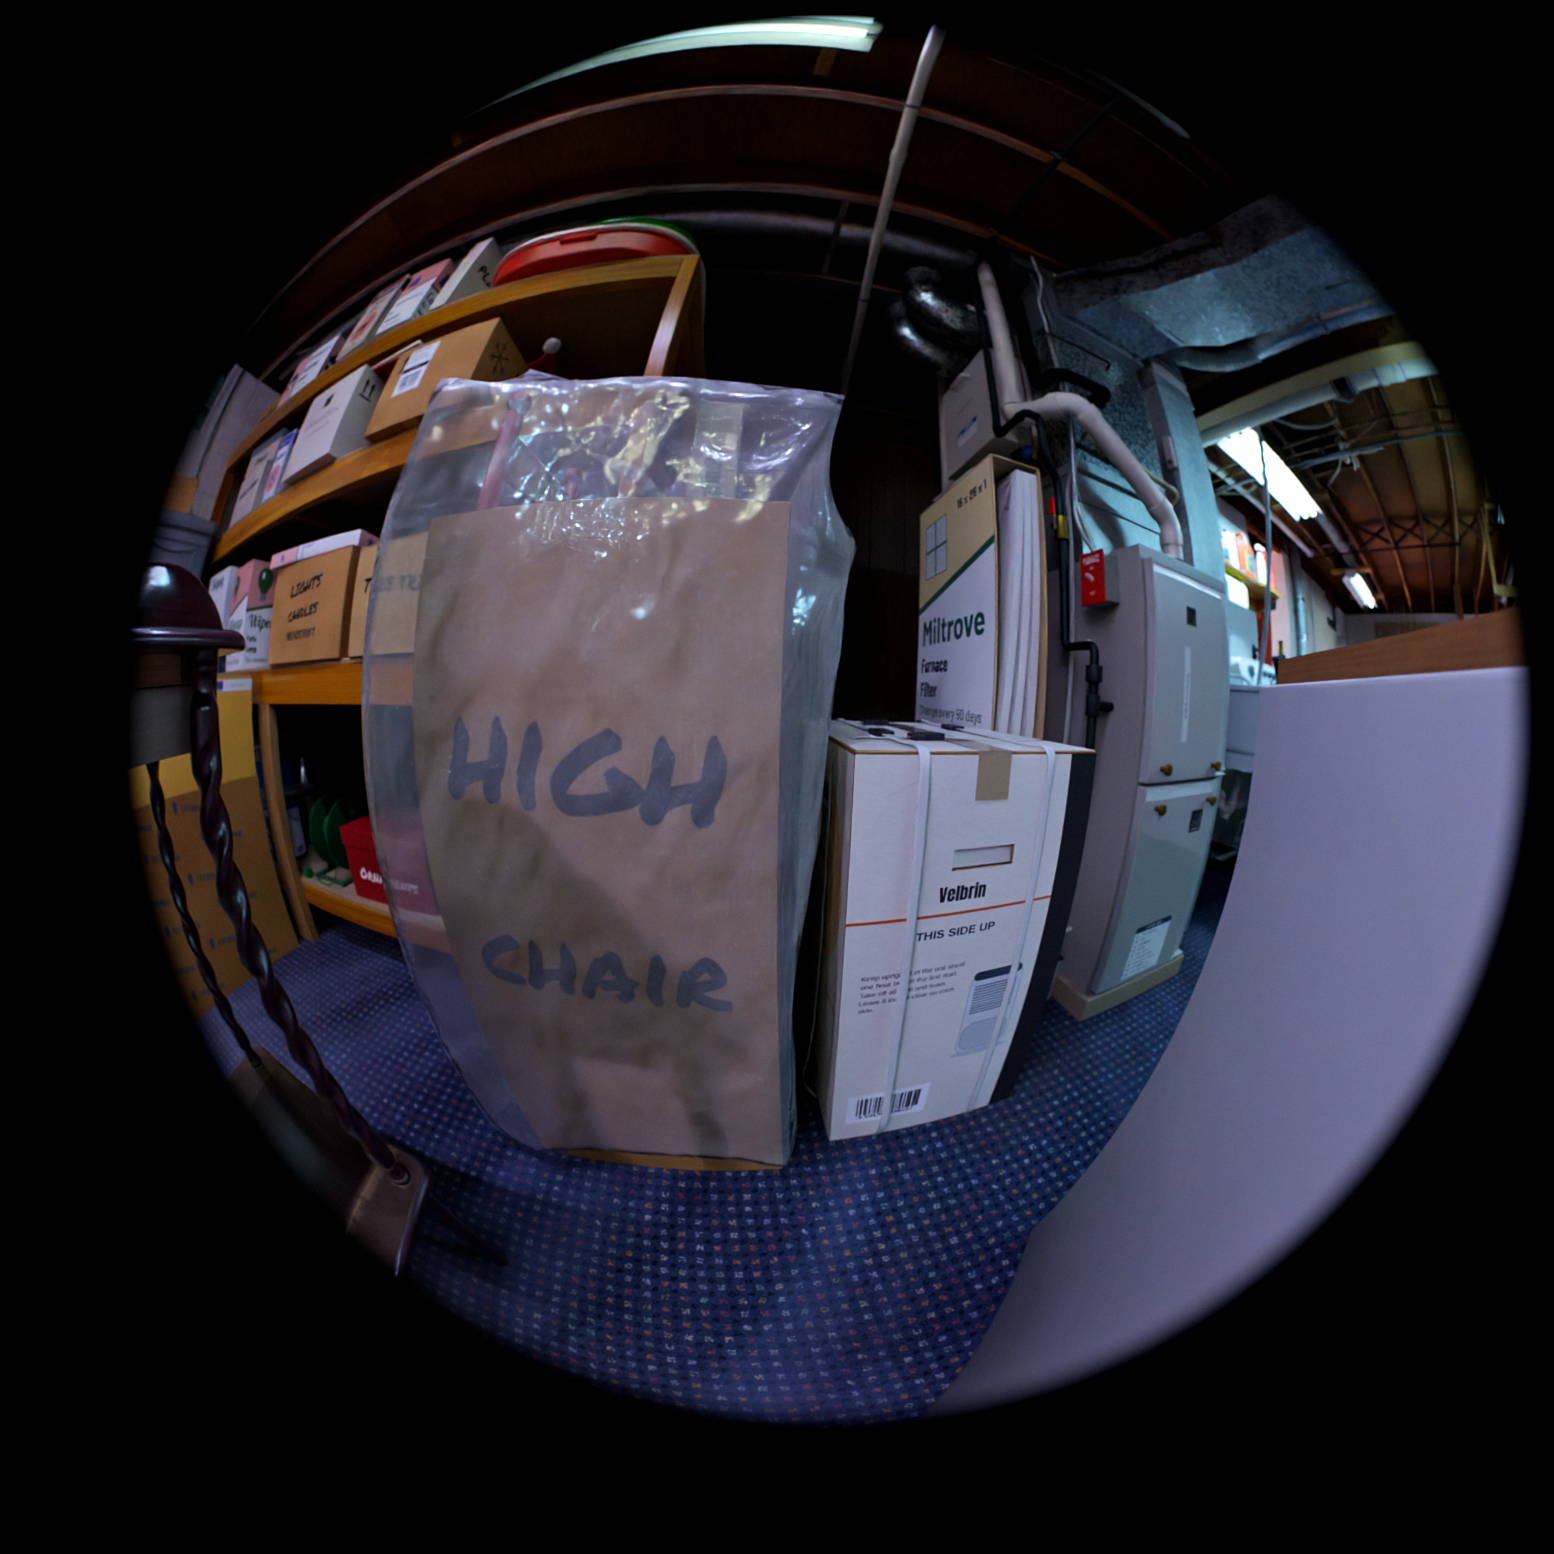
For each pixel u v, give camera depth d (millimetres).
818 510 1959
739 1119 427
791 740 2027
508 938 356
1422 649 52
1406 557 1139
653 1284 181
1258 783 212
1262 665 1222
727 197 686
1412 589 1419
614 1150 395
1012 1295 150
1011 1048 565
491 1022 353
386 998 521
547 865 362
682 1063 405
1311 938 106
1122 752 797
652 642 369
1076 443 864
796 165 549
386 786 1044
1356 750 98
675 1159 415
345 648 541
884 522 2028
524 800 354
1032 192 454
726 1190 391
